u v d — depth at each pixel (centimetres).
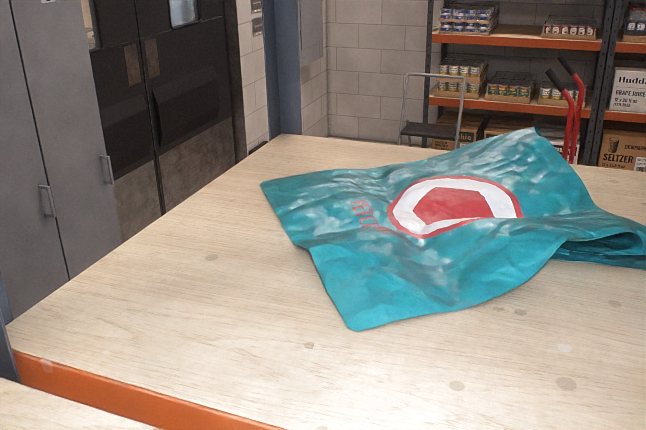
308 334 51.8
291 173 84.9
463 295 55.9
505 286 55.7
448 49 508.4
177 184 376.3
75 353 50.1
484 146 80.9
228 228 70.1
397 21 514.7
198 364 48.6
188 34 365.0
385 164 87.2
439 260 61.7
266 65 93.6
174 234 69.0
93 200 228.0
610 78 447.4
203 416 44.7
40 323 54.0
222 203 76.4
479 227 62.5
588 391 44.7
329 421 42.7
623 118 422.1
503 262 57.7
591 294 56.2
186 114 369.7
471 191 73.0
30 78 193.2
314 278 59.9
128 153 325.2
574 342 49.9
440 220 70.2
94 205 228.9
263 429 42.9
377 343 50.5
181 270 61.8
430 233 65.8
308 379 46.7
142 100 332.2
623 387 44.9
